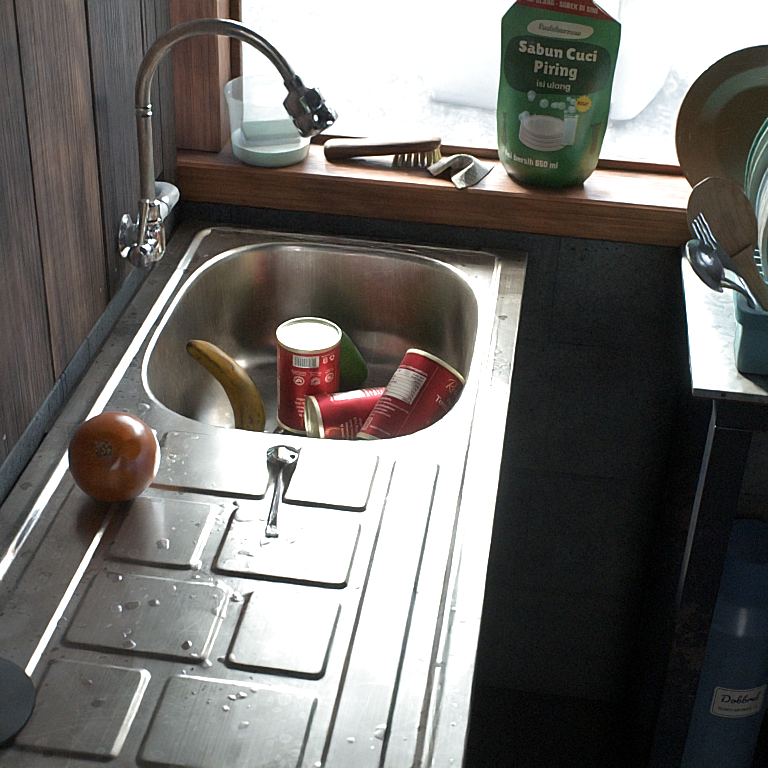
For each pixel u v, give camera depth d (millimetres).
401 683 1036
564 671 2029
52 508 1203
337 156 1698
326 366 1532
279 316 1702
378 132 3948
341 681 1034
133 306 1512
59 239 1303
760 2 5207
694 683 1586
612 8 3839
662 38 4062
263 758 964
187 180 1692
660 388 1754
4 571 1128
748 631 1744
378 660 1052
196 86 1668
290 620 1087
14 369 1222
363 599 1112
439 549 1174
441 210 1663
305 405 1539
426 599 1118
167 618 1084
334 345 1526
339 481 1247
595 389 1769
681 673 1581
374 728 992
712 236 1371
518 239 1674
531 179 1652
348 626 1088
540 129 1618
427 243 1672
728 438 1407
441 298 1645
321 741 984
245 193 1690
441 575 1145
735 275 1412
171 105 1631
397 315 1685
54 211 1281
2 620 1075
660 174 1703
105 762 960
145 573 1133
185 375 1570
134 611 1089
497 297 1556
